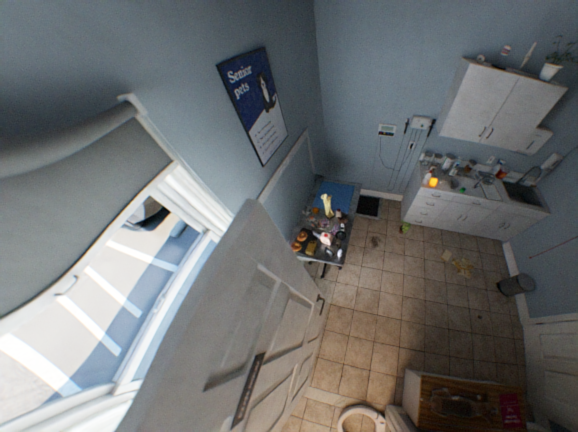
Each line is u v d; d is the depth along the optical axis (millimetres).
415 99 1654
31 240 263
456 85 1328
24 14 255
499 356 1726
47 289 284
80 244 325
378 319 2011
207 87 605
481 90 1225
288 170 1470
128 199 421
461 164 2134
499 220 2109
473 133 1544
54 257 288
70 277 309
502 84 1136
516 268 2169
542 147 1639
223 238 314
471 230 2433
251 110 870
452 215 2262
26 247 260
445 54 1263
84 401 416
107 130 318
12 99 249
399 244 2559
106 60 316
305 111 1537
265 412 591
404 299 2130
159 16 377
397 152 2245
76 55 285
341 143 2319
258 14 704
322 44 1402
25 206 253
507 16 935
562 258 1554
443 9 1007
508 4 893
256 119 926
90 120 288
